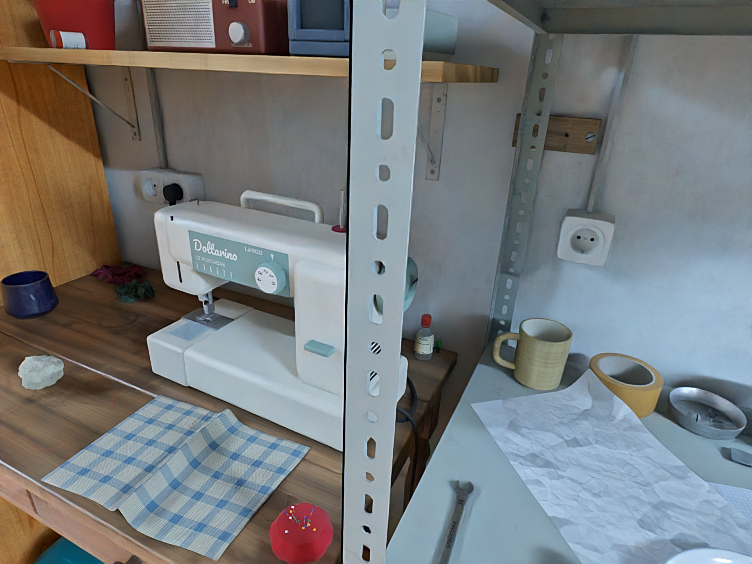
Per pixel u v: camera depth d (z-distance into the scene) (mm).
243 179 990
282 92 877
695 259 683
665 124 641
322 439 632
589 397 695
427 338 834
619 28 606
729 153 622
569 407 684
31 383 706
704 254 676
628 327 757
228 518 538
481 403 684
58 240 1075
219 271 662
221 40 693
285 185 949
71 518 628
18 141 959
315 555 477
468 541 481
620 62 638
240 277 646
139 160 1104
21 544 1149
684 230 676
